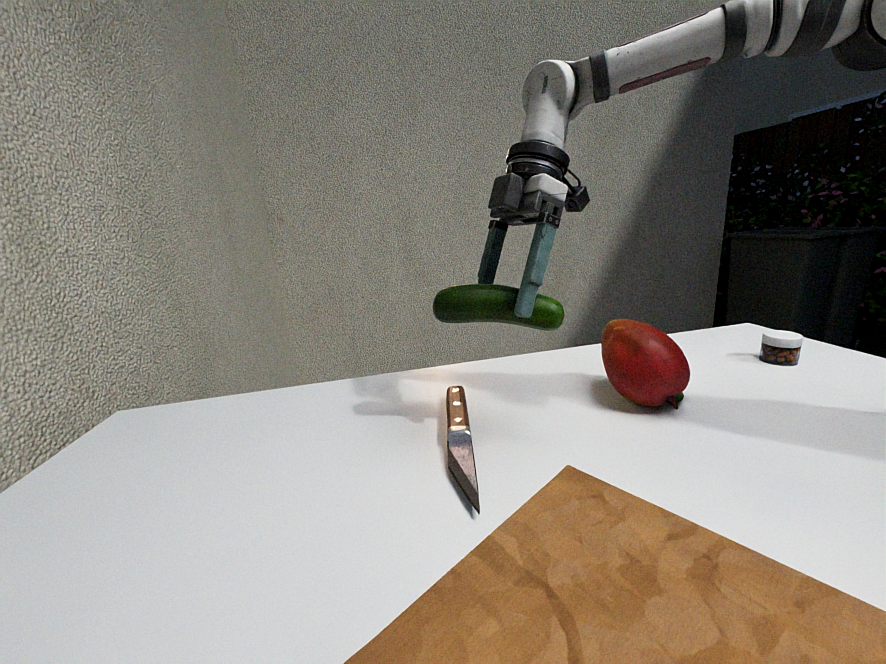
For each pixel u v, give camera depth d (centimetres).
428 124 197.6
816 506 33.1
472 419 52.0
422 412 55.0
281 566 31.3
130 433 55.6
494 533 32.8
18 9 63.9
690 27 34.7
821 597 25.4
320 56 181.3
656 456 41.3
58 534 36.8
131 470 46.4
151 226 94.1
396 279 214.4
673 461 40.3
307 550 32.7
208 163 132.3
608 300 243.4
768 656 22.5
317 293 208.1
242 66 176.5
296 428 53.3
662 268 245.1
